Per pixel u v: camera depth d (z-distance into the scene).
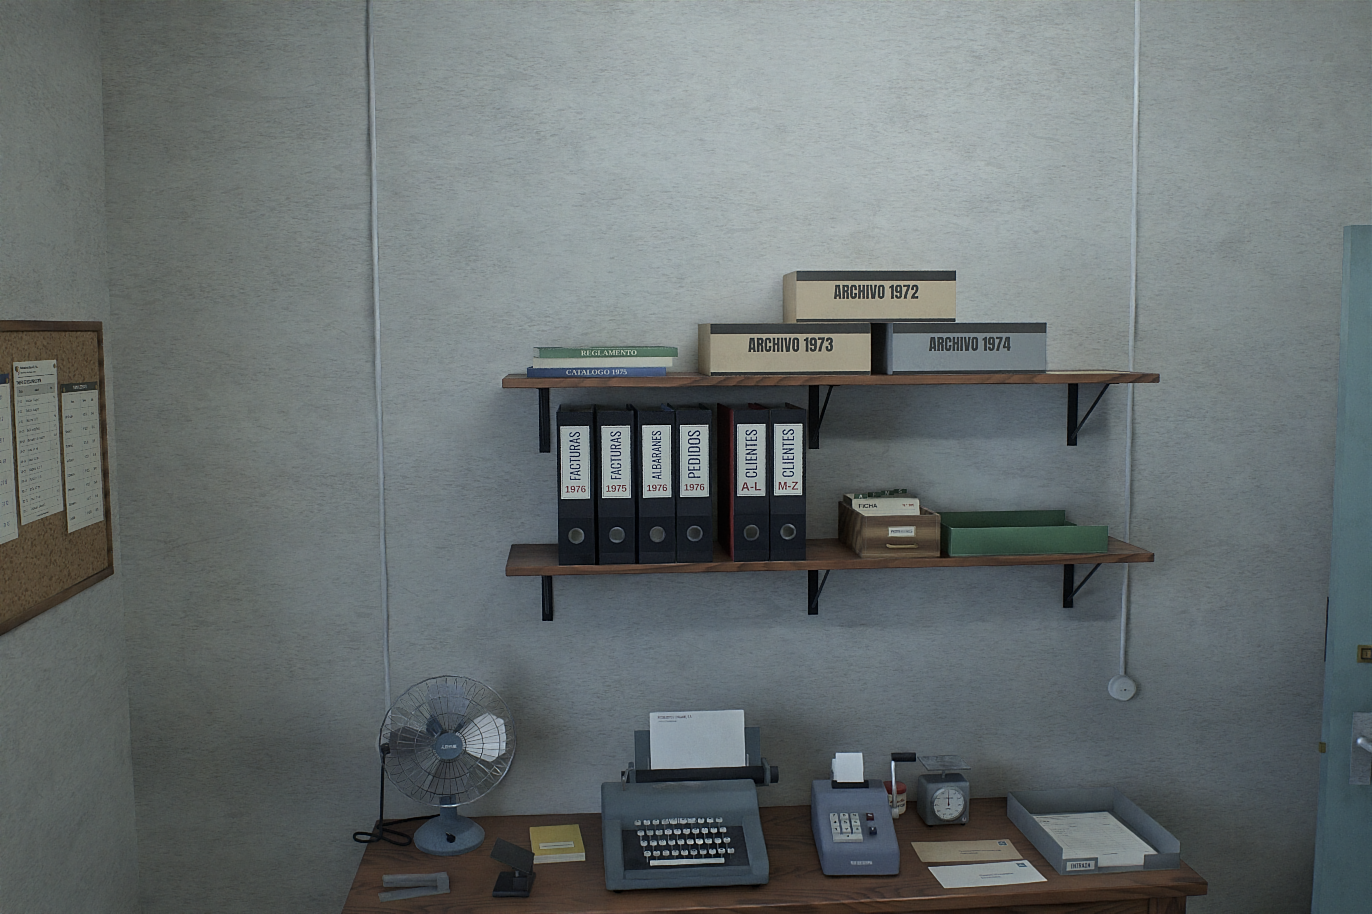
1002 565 2.890
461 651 3.108
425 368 3.038
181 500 3.019
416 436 3.051
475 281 3.029
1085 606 3.229
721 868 2.699
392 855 2.901
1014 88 3.092
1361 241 2.577
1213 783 3.304
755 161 3.057
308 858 3.124
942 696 3.220
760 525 2.839
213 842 3.101
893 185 3.090
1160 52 3.114
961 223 3.112
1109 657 3.248
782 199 3.071
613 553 2.819
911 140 3.083
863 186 3.084
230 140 2.952
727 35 3.024
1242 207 3.167
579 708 3.145
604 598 3.125
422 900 2.669
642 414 2.793
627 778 2.921
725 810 2.838
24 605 2.439
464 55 2.978
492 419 3.062
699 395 3.098
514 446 3.073
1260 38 3.131
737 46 3.028
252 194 2.967
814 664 3.184
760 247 3.077
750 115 3.046
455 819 2.971
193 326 2.984
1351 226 2.576
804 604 3.168
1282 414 3.226
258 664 3.070
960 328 2.850
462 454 3.064
